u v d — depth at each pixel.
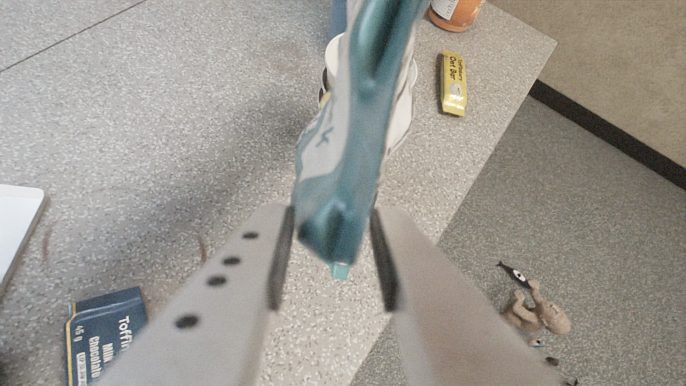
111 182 0.372
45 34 0.451
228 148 0.417
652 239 1.657
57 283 0.318
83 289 0.319
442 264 0.073
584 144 1.887
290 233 0.087
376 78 0.091
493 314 0.059
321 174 0.105
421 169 0.452
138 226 0.355
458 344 0.053
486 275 1.417
